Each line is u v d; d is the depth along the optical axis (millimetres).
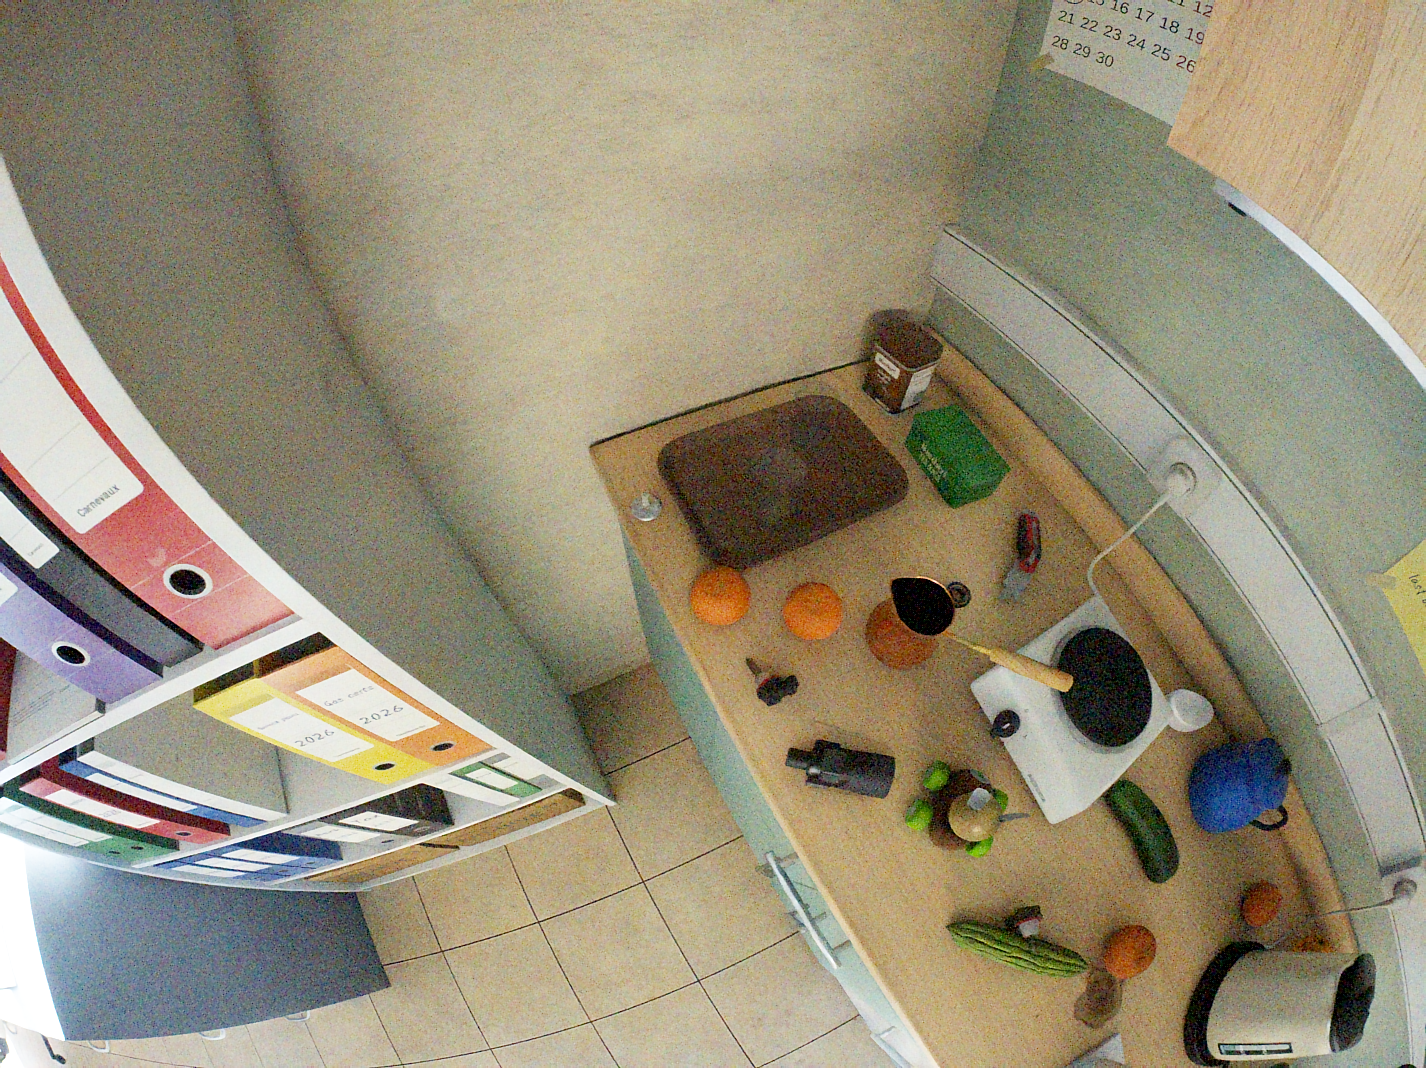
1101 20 307
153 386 118
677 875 1134
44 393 75
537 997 908
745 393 792
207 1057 453
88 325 76
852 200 582
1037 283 596
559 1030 861
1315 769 358
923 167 576
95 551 129
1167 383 493
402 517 464
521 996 903
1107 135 404
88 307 74
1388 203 80
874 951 380
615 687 1410
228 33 129
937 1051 311
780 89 422
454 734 472
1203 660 517
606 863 1137
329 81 228
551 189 417
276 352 248
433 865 1006
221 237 175
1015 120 502
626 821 1205
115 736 226
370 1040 726
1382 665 267
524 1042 825
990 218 630
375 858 802
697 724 980
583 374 618
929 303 817
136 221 95
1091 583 616
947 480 665
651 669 1447
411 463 579
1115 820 441
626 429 731
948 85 474
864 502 672
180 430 136
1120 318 519
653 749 1319
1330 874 287
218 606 203
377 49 231
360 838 622
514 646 849
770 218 558
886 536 648
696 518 639
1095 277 526
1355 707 286
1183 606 537
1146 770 472
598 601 1067
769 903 1102
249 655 234
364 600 300
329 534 276
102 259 78
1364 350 236
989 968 361
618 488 667
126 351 99
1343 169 97
